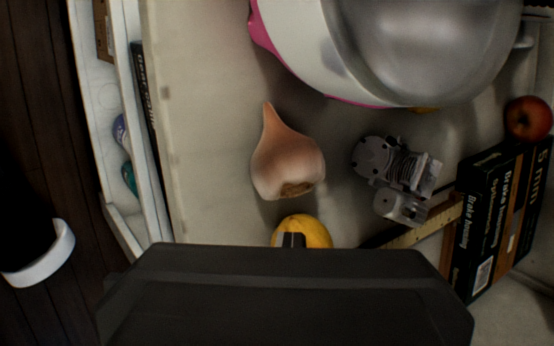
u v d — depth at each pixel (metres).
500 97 0.541
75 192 1.034
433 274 0.119
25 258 0.802
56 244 0.872
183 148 0.296
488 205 0.510
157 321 0.096
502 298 0.669
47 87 0.922
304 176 0.291
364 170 0.382
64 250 0.889
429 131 0.461
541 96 0.599
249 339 0.091
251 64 0.308
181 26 0.269
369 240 0.453
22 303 1.018
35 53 0.883
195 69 0.284
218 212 0.329
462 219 0.532
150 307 0.103
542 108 0.508
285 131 0.306
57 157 0.983
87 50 0.865
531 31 0.520
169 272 0.118
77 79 0.959
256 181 0.303
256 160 0.300
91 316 1.153
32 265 0.828
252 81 0.313
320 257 0.130
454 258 0.559
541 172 0.600
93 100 0.906
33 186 0.965
